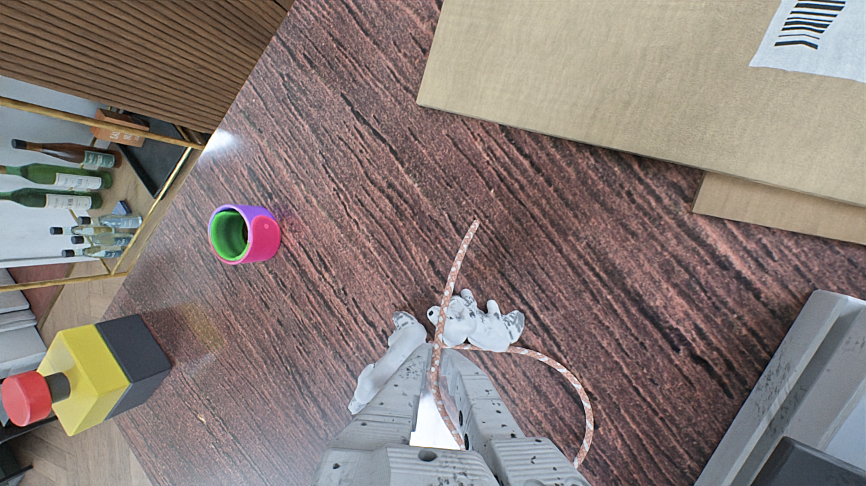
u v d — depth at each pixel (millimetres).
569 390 176
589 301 169
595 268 166
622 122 152
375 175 204
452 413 202
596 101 155
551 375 179
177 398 293
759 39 131
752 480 131
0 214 1192
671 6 141
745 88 134
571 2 155
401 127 195
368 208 208
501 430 93
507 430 93
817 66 126
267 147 231
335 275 221
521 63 165
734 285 148
